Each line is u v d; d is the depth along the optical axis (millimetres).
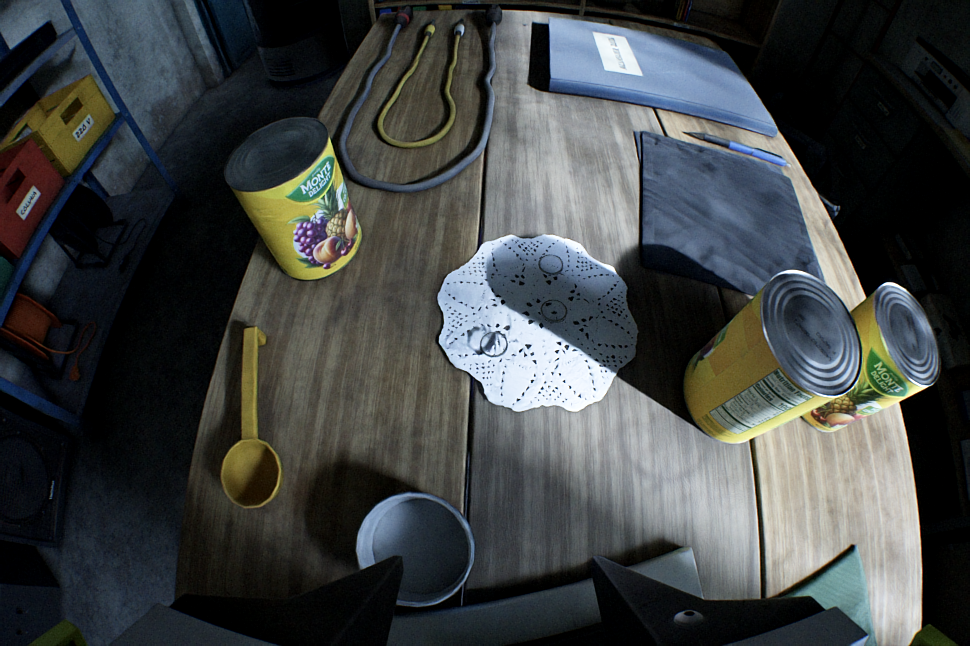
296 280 305
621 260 316
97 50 1025
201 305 1166
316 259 285
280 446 242
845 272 319
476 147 370
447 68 464
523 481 236
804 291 185
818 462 232
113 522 798
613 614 80
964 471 666
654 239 325
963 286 928
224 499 221
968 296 901
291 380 265
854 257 1310
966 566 502
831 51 1468
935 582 626
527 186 355
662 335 284
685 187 359
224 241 1297
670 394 262
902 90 762
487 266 310
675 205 346
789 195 365
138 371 1042
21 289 891
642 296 300
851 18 1248
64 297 1043
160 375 1040
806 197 369
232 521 215
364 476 235
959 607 458
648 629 59
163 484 879
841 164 1169
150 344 1091
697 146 393
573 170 367
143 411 979
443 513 223
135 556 761
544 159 374
